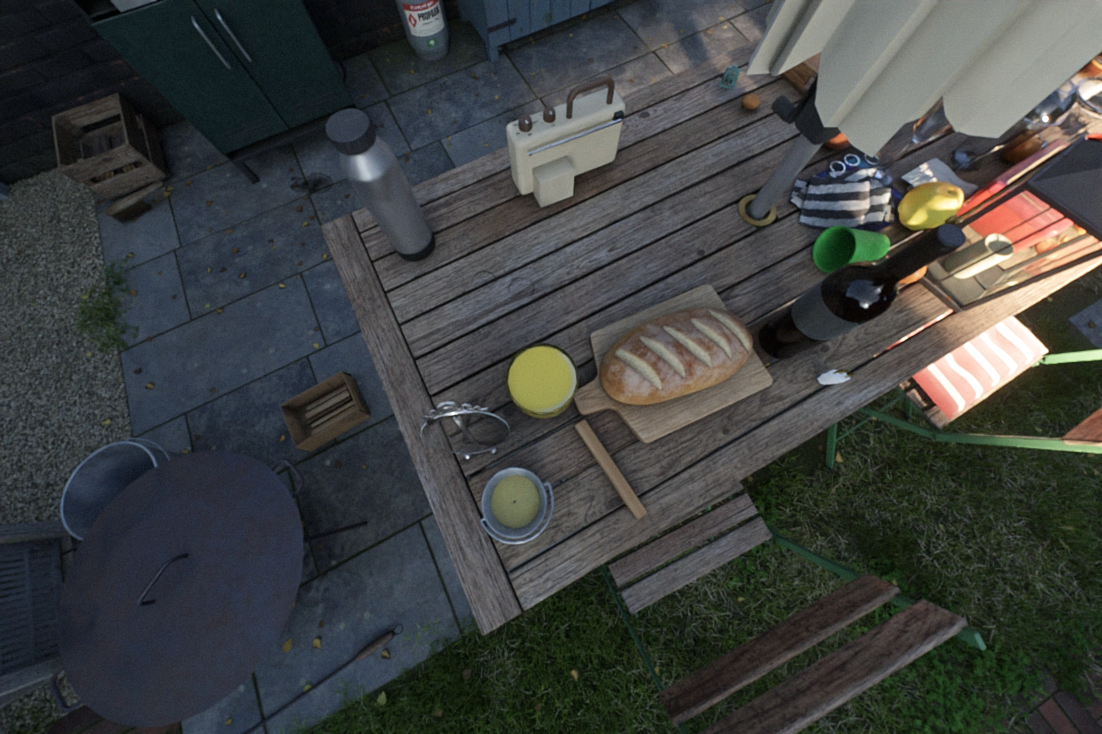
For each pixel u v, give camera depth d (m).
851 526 1.250
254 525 0.899
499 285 0.731
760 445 0.625
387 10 1.928
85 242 1.690
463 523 0.599
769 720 0.475
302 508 1.315
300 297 1.575
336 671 1.149
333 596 1.228
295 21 1.348
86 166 1.593
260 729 1.123
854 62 0.393
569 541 0.587
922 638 0.488
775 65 0.471
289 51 1.410
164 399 1.452
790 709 0.477
